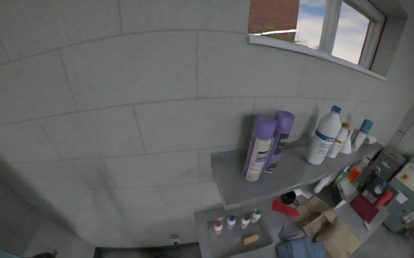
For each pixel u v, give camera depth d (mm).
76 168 452
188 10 288
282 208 803
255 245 615
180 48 339
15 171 368
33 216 489
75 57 269
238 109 481
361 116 732
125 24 269
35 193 463
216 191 720
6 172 354
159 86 381
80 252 759
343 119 679
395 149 1326
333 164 534
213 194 731
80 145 407
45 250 486
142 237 927
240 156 590
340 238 534
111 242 930
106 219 696
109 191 562
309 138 663
